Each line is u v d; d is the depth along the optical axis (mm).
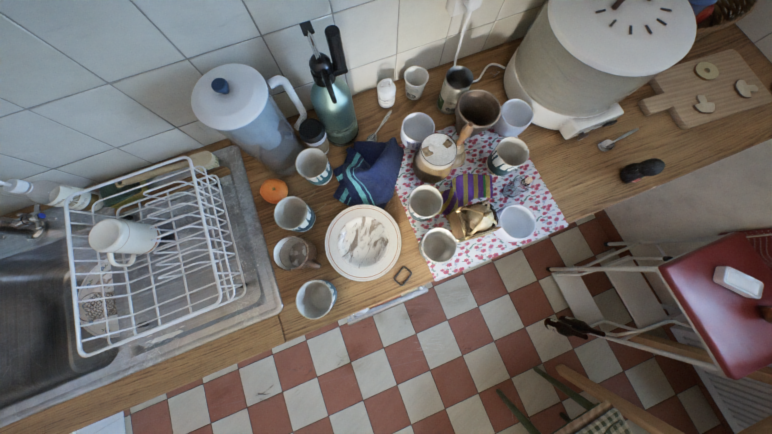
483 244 629
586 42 494
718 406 1165
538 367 1345
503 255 1486
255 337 582
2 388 598
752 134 698
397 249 601
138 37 411
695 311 833
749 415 1060
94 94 467
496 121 601
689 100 704
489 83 742
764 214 884
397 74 728
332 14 498
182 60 471
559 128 682
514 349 1366
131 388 559
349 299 601
